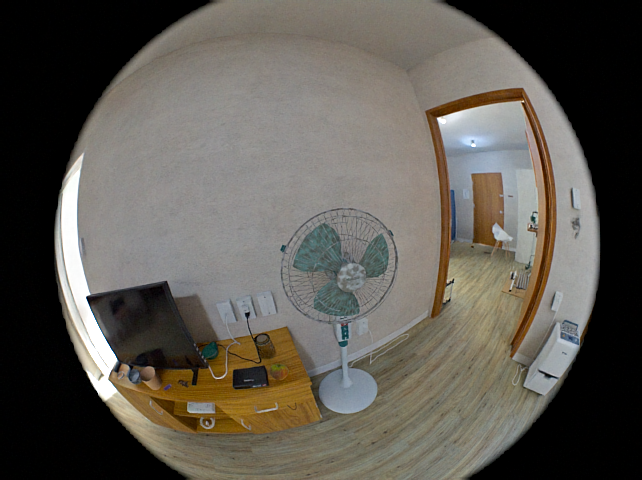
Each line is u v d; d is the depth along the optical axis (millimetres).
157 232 536
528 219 1674
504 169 2375
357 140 884
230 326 761
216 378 473
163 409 231
